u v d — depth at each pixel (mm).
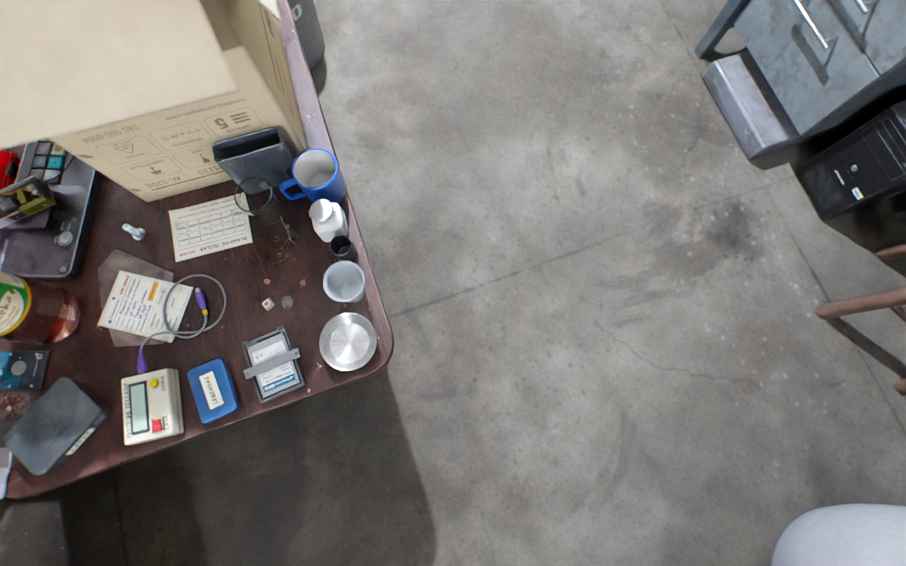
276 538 1296
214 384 850
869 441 1357
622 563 1278
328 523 1306
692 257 1498
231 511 1314
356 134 1612
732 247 1507
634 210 1539
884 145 1264
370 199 1551
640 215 1535
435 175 1572
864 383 1398
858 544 1038
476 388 1398
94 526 1305
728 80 1561
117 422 850
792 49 1353
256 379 867
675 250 1504
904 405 1382
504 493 1324
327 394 1394
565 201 1548
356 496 1323
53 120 571
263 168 889
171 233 942
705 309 1456
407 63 1684
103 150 780
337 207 857
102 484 1332
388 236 1519
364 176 1572
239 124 819
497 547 1289
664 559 1281
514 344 1430
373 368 874
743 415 1376
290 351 868
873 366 1411
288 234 887
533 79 1666
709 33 1600
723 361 1415
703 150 1594
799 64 1348
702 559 1280
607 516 1308
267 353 871
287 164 902
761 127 1516
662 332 1438
